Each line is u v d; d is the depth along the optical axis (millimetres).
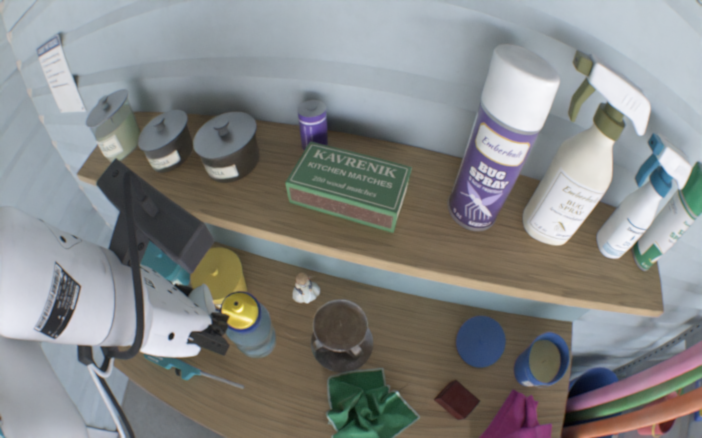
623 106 188
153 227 188
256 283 741
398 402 593
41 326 92
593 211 375
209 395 579
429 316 705
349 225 355
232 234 732
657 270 316
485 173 288
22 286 78
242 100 432
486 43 283
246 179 390
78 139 636
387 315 707
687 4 106
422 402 594
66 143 707
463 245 344
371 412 580
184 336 240
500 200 312
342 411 578
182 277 690
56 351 760
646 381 497
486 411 572
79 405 834
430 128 398
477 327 679
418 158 413
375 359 650
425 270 328
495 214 335
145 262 645
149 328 198
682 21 124
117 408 168
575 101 218
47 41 334
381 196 335
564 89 287
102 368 164
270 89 407
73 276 124
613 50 227
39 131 613
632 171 324
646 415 435
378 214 334
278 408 580
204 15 320
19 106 477
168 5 306
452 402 547
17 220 85
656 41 171
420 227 356
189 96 444
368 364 644
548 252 339
